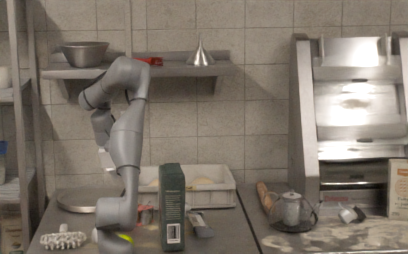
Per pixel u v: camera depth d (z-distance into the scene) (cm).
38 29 290.1
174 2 291.2
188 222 260.4
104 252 187.5
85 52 272.2
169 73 273.0
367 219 261.7
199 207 274.2
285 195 252.7
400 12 298.0
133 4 290.3
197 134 303.6
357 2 295.9
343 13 296.5
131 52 293.0
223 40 295.7
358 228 252.6
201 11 292.6
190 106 300.7
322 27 297.2
